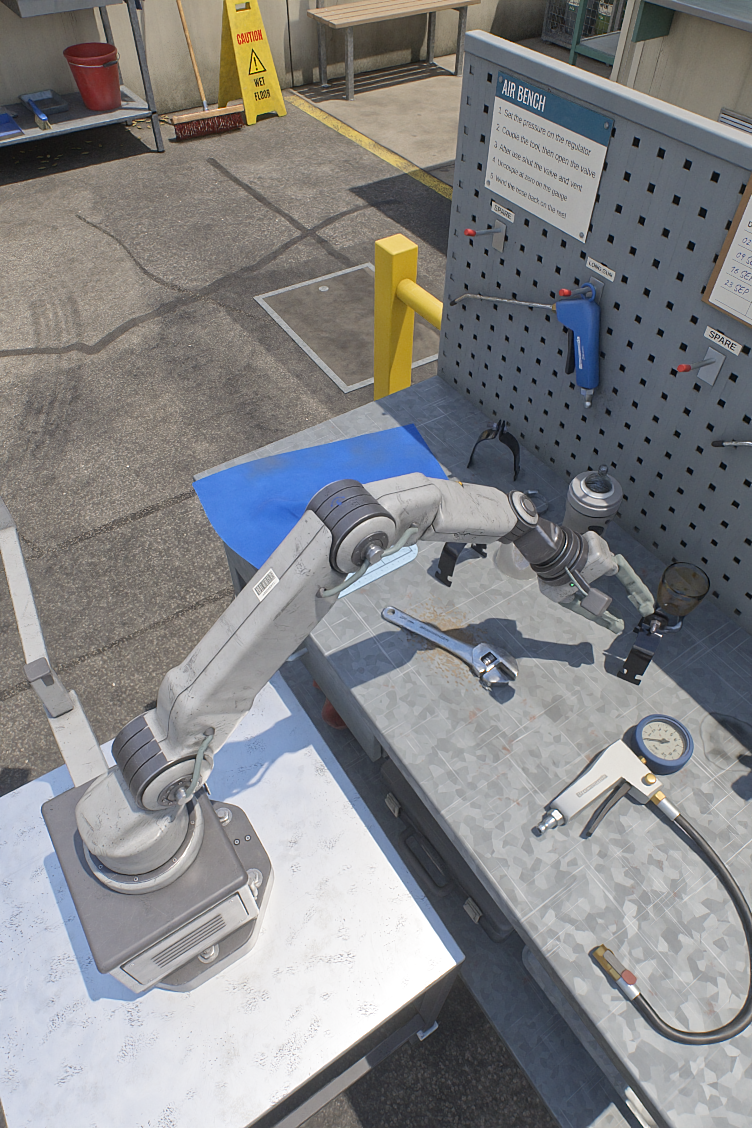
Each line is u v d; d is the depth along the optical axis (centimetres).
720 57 310.8
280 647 65.5
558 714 92.9
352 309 312.8
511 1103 135.7
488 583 106.6
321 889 95.8
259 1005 87.2
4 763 178.1
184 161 413.1
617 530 113.8
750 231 75.8
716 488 95.2
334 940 91.8
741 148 73.6
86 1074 82.6
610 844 82.3
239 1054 84.0
